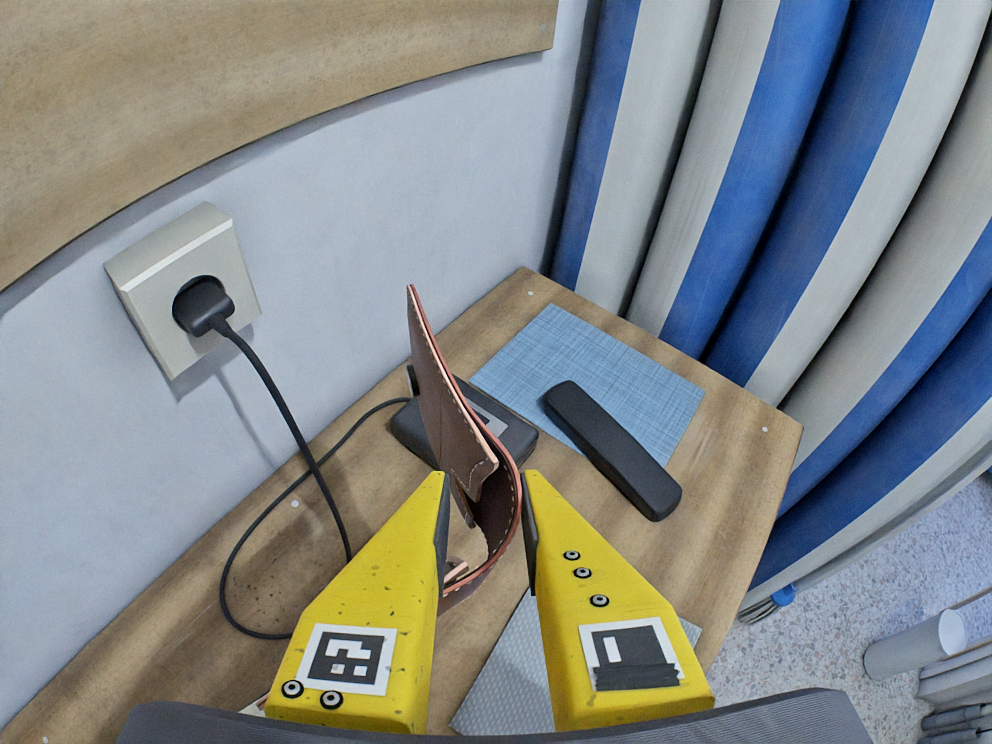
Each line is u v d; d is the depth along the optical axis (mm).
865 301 484
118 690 297
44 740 233
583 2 477
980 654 753
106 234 222
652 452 524
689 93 495
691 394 583
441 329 634
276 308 379
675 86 482
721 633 392
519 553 443
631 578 85
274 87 253
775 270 525
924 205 373
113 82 168
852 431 552
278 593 393
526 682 359
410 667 66
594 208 629
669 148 548
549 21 429
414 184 441
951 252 352
